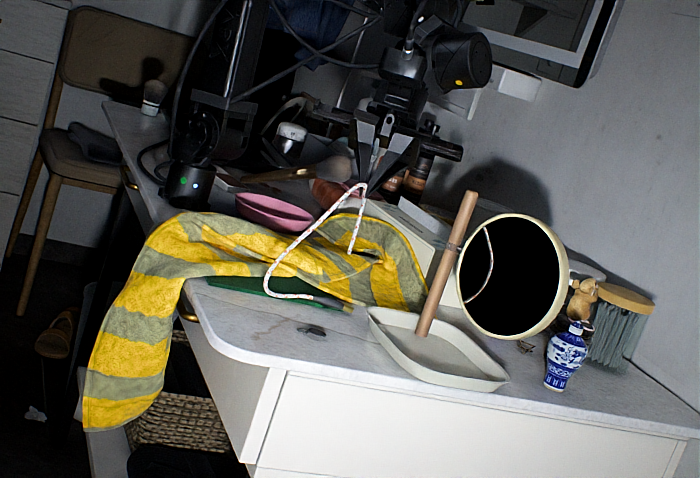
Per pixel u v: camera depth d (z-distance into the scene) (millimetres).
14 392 2250
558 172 1538
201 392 1787
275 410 935
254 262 1093
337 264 1179
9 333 2548
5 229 2706
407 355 986
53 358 2471
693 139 1276
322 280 1112
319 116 1083
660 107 1350
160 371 1053
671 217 1281
